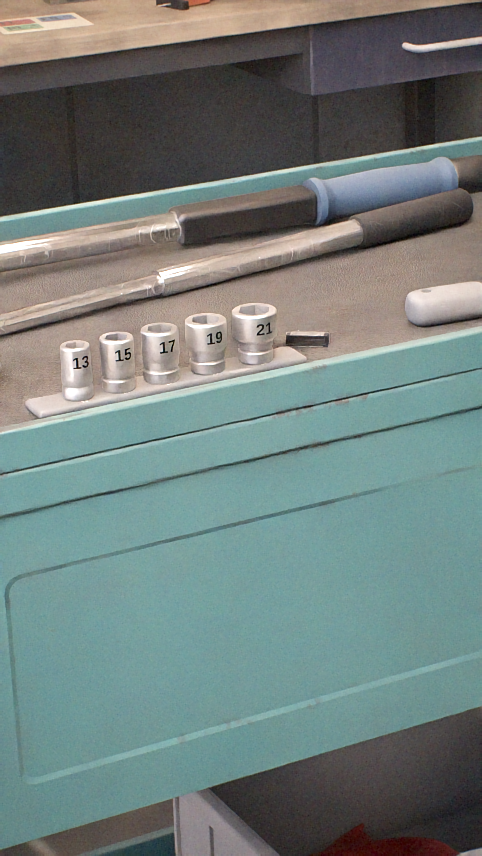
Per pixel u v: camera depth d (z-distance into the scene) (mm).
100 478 1436
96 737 1509
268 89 3614
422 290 1636
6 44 2788
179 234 1823
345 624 1579
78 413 1419
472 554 1614
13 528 1423
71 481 1427
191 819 1999
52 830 1515
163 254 1830
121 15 2940
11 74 2836
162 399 1440
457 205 1860
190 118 3564
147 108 3522
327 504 1537
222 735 1557
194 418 1455
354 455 1532
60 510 1435
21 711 1473
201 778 1561
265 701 1568
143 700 1518
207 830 1960
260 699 1565
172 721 1535
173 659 1518
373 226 1812
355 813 2133
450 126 3806
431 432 1557
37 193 3481
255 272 1762
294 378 1482
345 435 1518
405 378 1526
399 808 2160
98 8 2994
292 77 3076
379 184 1895
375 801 2141
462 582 1618
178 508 1477
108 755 1519
